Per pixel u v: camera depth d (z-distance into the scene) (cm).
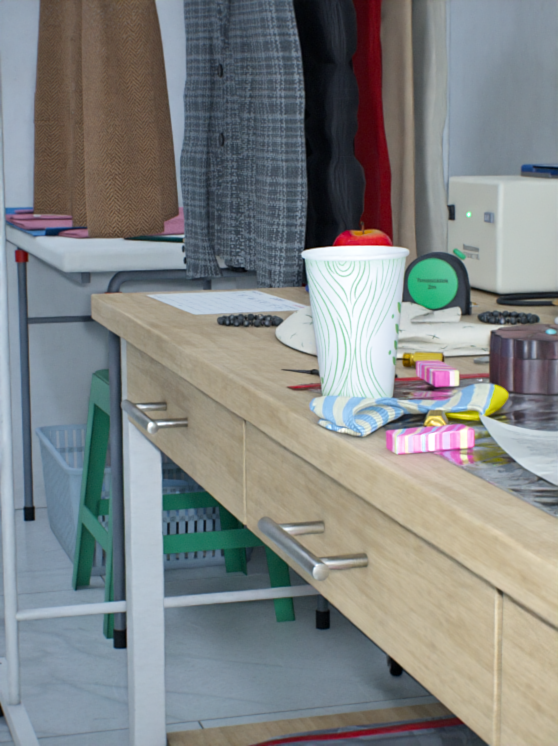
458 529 88.5
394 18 226.7
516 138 250.0
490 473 97.0
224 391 136.9
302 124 214.9
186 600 250.4
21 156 396.3
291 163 214.4
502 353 125.5
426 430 104.1
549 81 238.1
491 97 258.2
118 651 299.2
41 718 266.0
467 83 267.1
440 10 223.2
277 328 159.5
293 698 274.5
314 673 286.8
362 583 111.5
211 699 274.3
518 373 124.5
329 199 216.8
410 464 100.0
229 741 202.4
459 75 270.1
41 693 277.6
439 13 223.3
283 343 154.0
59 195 248.5
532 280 192.8
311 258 120.0
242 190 233.4
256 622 316.0
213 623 315.6
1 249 234.5
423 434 103.1
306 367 139.1
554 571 77.3
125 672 287.9
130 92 212.4
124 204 213.6
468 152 268.1
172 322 170.4
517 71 248.4
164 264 284.4
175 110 405.2
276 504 131.3
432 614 99.1
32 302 402.2
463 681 94.8
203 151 256.1
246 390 130.0
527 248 192.0
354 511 112.4
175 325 167.9
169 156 226.0
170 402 168.1
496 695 90.6
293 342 150.6
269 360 143.3
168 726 262.2
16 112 394.4
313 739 199.7
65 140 246.5
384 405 113.2
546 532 83.5
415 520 94.8
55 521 376.9
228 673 287.1
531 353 124.0
